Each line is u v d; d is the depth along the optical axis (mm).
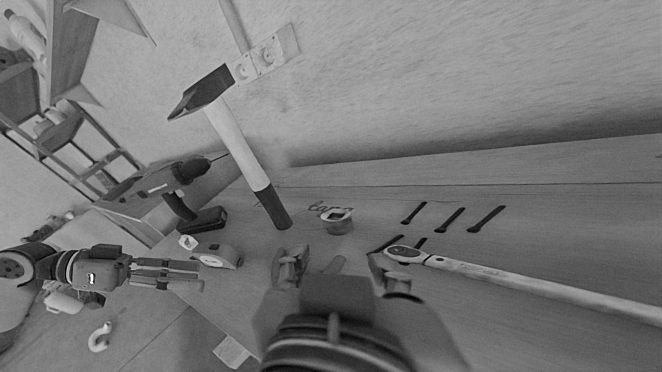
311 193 433
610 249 180
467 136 404
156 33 596
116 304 1800
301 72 473
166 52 628
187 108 222
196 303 373
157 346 1255
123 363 1292
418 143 458
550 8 262
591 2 246
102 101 1086
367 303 100
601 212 199
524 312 178
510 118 355
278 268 321
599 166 225
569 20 262
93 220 1372
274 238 392
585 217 202
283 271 193
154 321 1421
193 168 392
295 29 417
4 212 2536
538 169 253
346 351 92
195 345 1132
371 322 101
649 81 265
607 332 152
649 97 273
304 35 417
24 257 274
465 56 329
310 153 634
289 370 95
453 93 368
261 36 459
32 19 858
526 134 359
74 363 1521
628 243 177
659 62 252
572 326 162
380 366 87
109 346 1465
